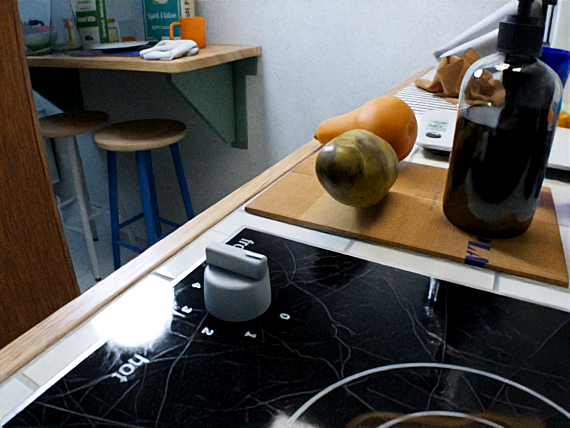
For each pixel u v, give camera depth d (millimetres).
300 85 1366
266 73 1404
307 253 278
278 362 194
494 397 172
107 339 205
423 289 243
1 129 996
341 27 1227
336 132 438
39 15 1808
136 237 2068
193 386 181
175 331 212
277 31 1325
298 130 1436
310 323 218
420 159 456
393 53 1189
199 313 224
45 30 1609
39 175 1107
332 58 1280
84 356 195
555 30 610
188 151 1705
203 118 1370
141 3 1521
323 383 183
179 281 250
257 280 215
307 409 171
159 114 1699
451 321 218
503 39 256
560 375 180
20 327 1190
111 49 1228
